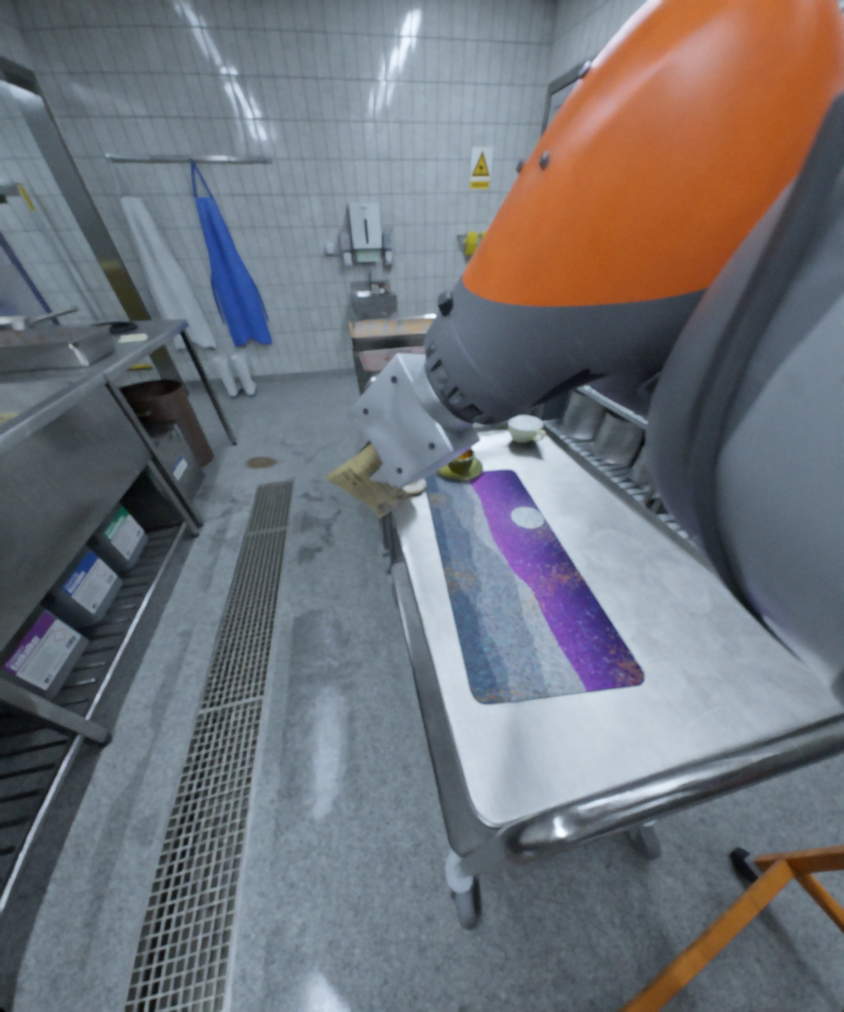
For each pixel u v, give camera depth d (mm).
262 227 2937
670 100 116
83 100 2336
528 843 257
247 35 2317
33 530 962
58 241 2740
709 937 668
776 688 455
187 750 1097
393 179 2923
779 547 56
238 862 986
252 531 1895
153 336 1783
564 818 254
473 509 752
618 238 140
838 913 681
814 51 104
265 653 1352
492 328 189
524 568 617
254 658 1449
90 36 2176
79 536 1105
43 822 882
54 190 2567
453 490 809
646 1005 609
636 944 786
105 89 2328
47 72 2225
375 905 839
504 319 183
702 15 108
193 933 887
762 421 55
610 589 581
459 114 2770
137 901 851
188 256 2955
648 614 543
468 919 761
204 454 2413
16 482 938
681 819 949
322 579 1617
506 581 595
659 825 940
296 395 3499
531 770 390
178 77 2365
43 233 2695
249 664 1307
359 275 3295
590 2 2232
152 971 767
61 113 2350
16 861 815
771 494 55
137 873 889
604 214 138
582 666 478
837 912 683
